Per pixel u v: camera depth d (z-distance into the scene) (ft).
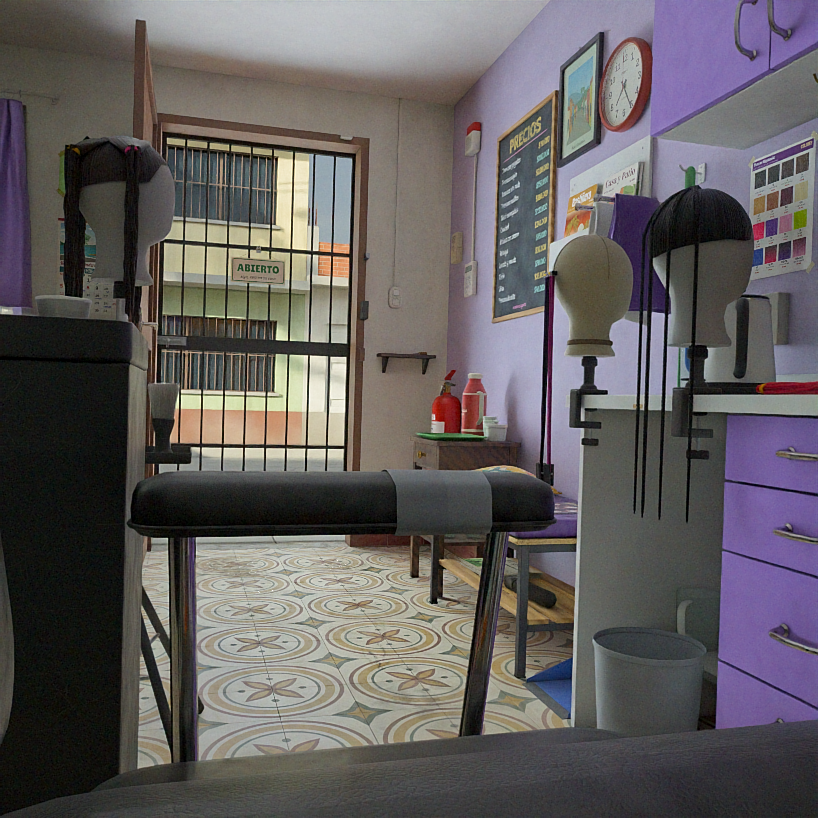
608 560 6.240
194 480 2.058
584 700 6.214
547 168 10.062
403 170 13.644
